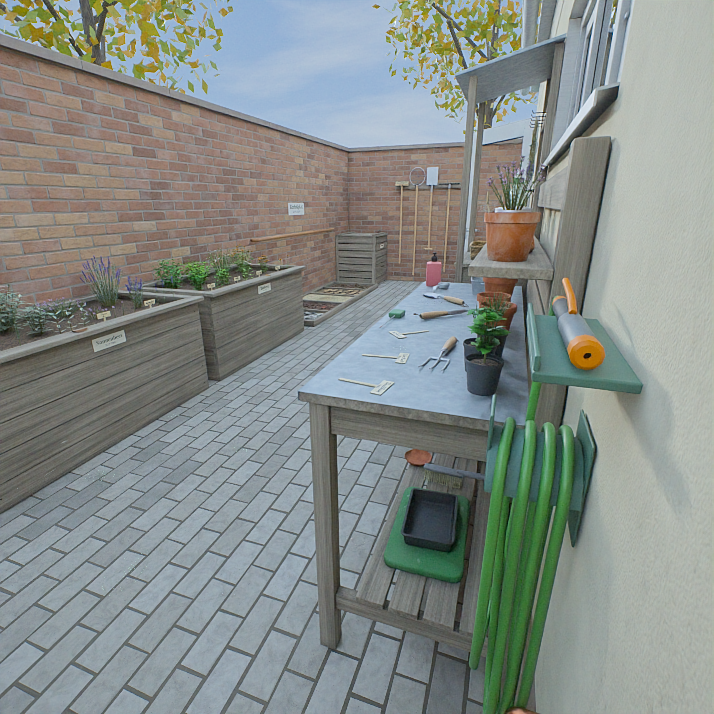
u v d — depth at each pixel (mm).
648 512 372
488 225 881
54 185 2768
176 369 2909
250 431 2646
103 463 2329
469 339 1179
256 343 3828
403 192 7264
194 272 3719
